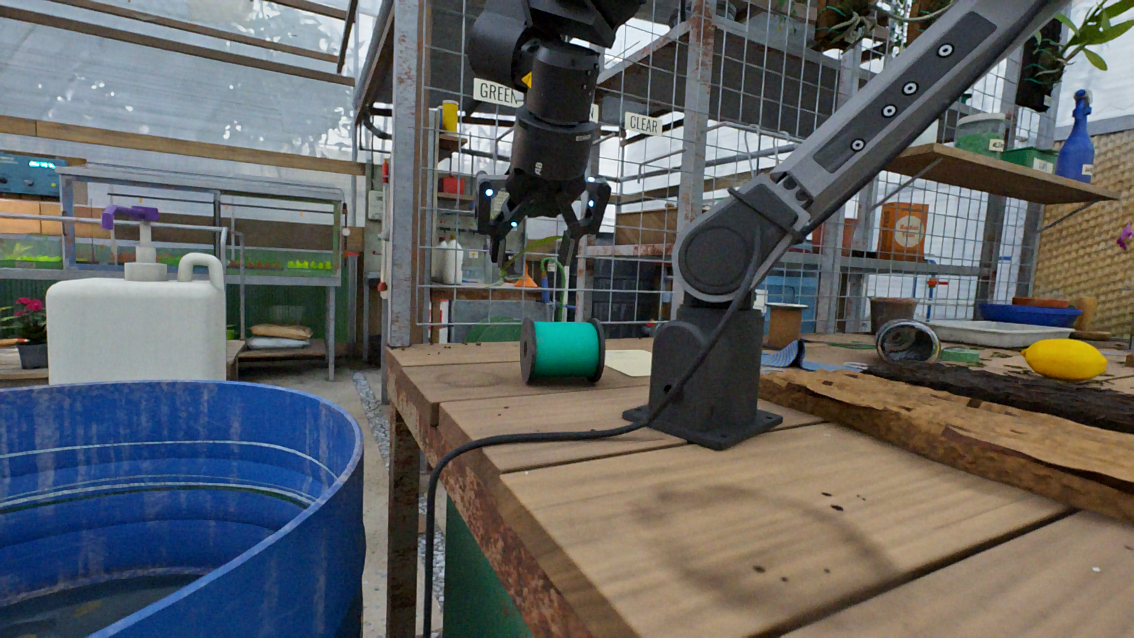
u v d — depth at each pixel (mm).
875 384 428
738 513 226
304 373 3965
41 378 1557
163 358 679
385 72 3574
